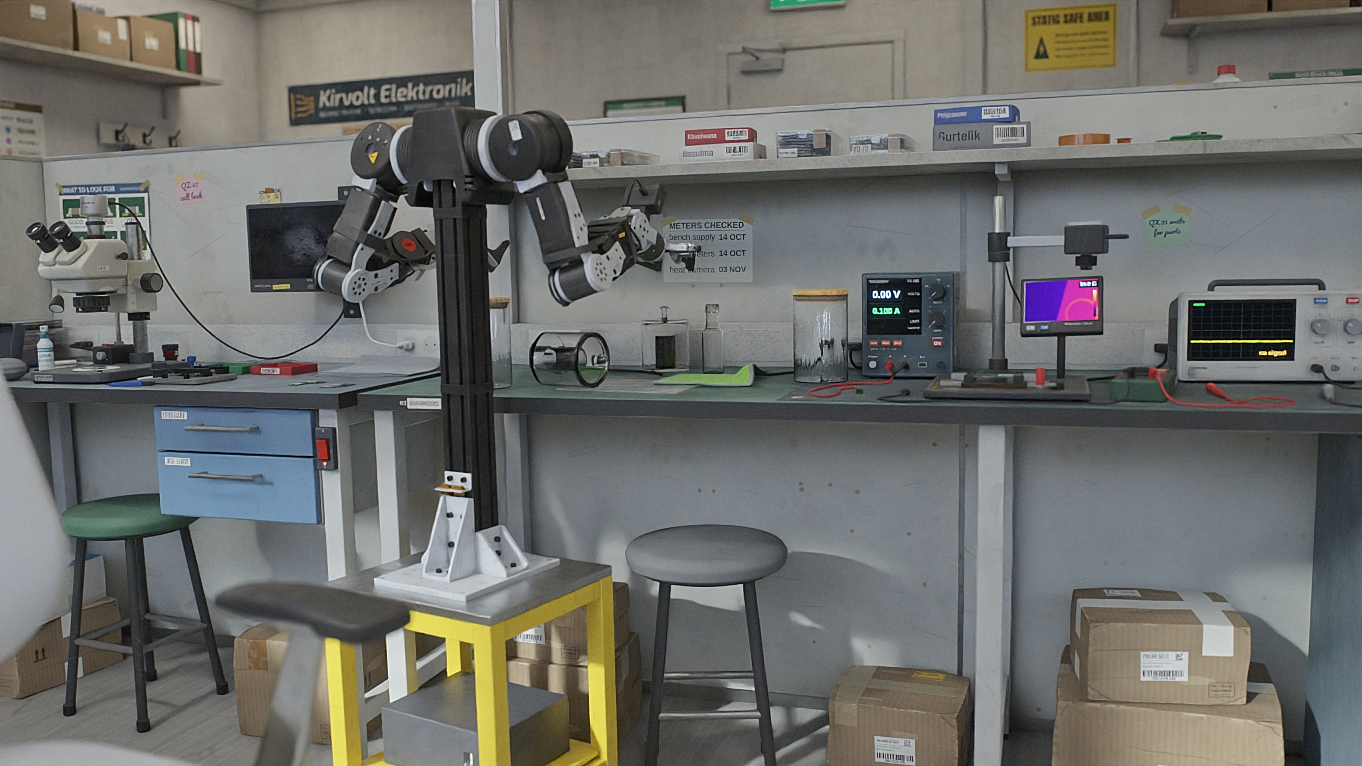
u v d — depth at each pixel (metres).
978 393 1.750
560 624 2.261
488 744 1.705
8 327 2.602
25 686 2.623
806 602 2.469
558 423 2.606
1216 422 1.618
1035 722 2.340
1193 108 2.124
